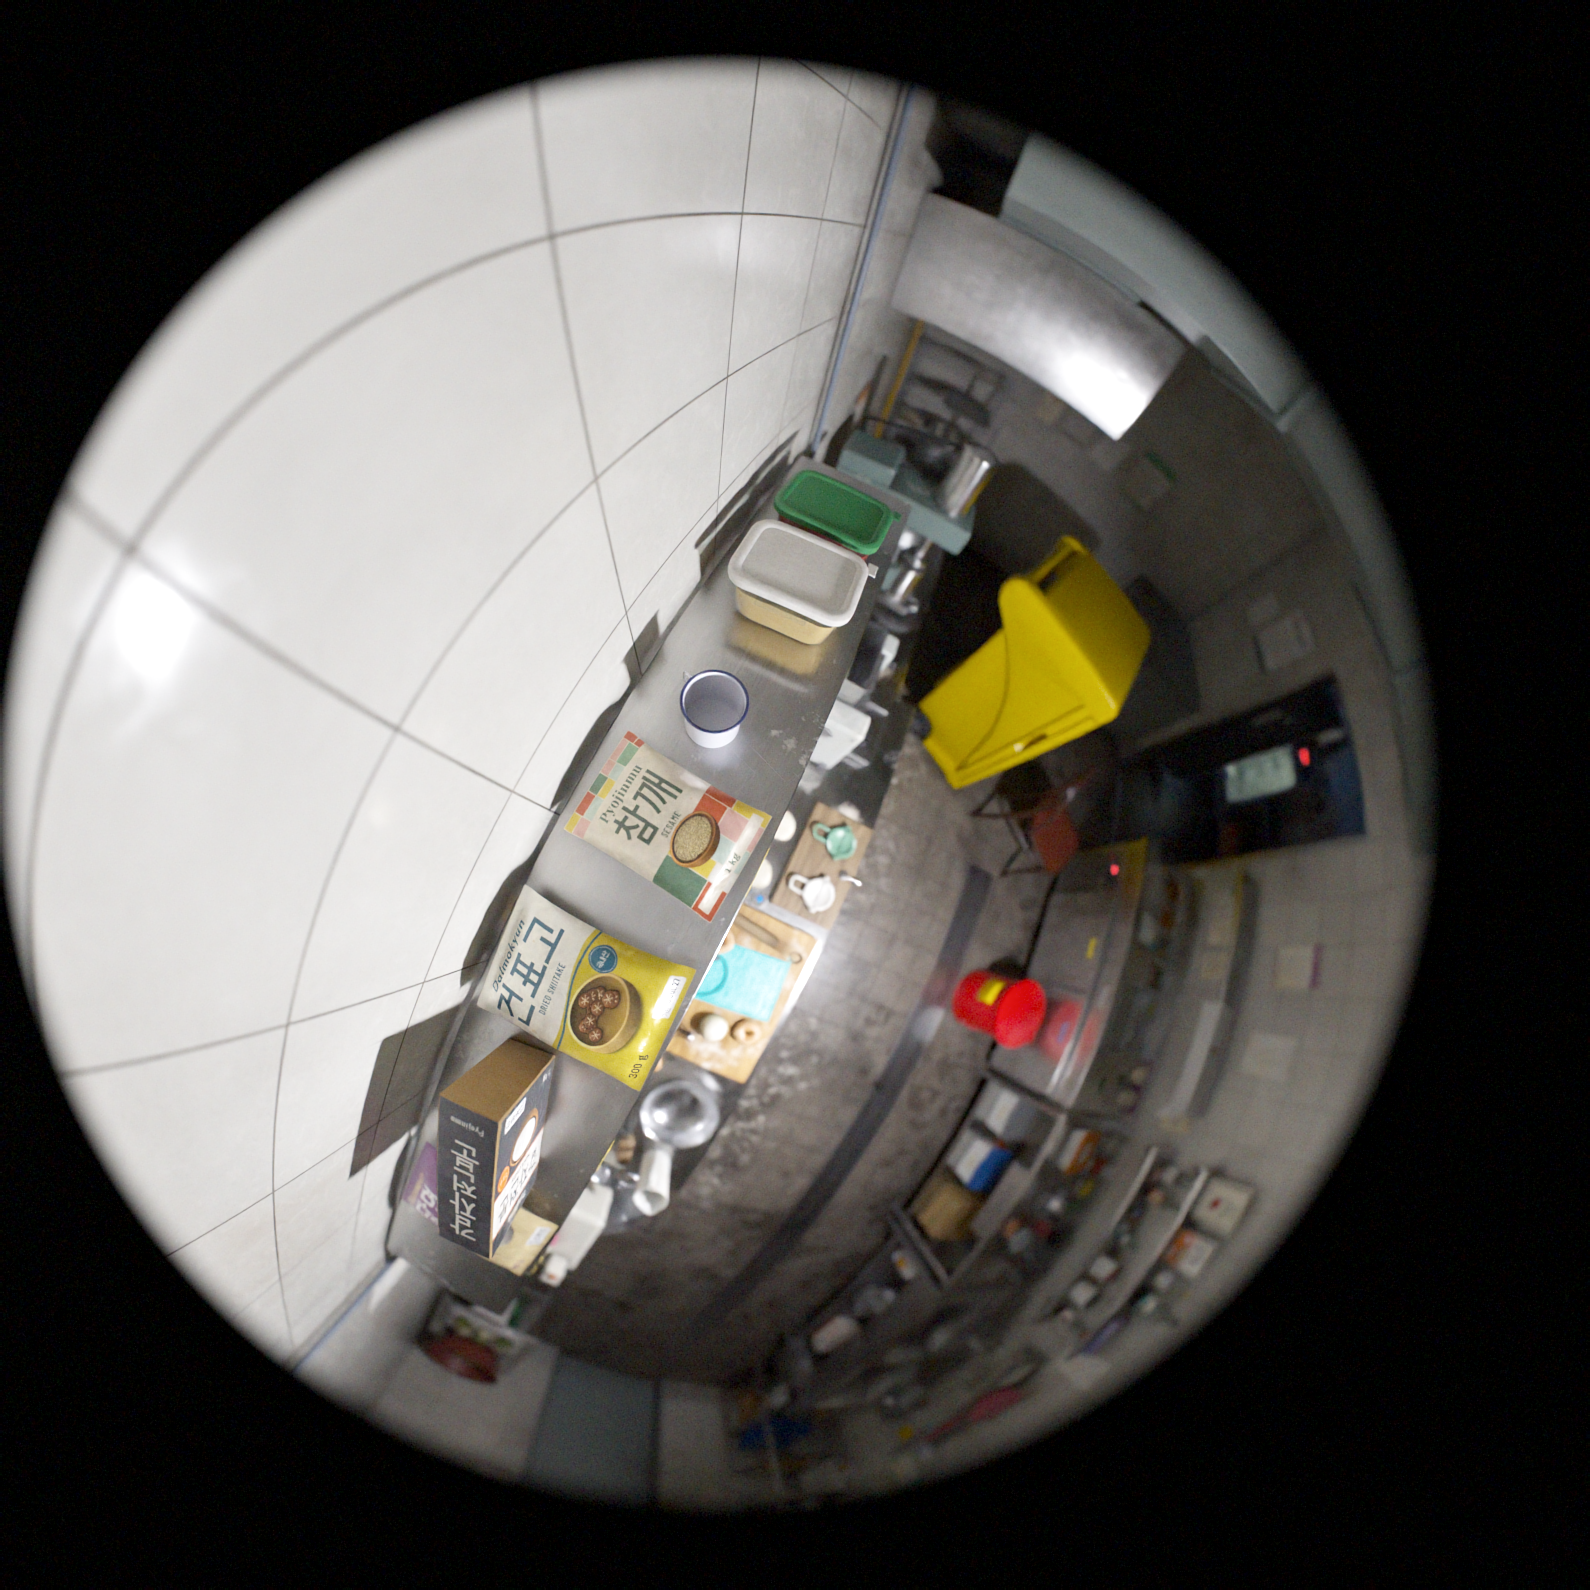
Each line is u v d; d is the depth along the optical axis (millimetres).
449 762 290
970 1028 1936
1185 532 1379
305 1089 181
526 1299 1247
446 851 333
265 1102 132
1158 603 1862
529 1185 387
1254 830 2018
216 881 106
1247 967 841
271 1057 146
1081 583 1237
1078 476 1708
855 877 2210
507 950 469
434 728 256
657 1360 1201
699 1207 1700
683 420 323
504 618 275
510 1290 337
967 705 1899
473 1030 472
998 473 2115
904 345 1191
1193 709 1706
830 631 582
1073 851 1849
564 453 225
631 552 400
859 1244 1633
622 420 251
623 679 571
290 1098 161
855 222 226
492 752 346
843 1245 1633
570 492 258
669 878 498
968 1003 1925
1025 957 2147
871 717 1464
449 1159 270
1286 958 615
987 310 485
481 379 129
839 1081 1944
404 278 51
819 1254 1611
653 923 528
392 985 301
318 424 73
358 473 107
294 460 74
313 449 79
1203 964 1151
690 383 287
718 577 652
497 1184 275
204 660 77
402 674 204
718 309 229
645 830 505
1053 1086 1340
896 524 719
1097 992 1430
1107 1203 829
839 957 2108
